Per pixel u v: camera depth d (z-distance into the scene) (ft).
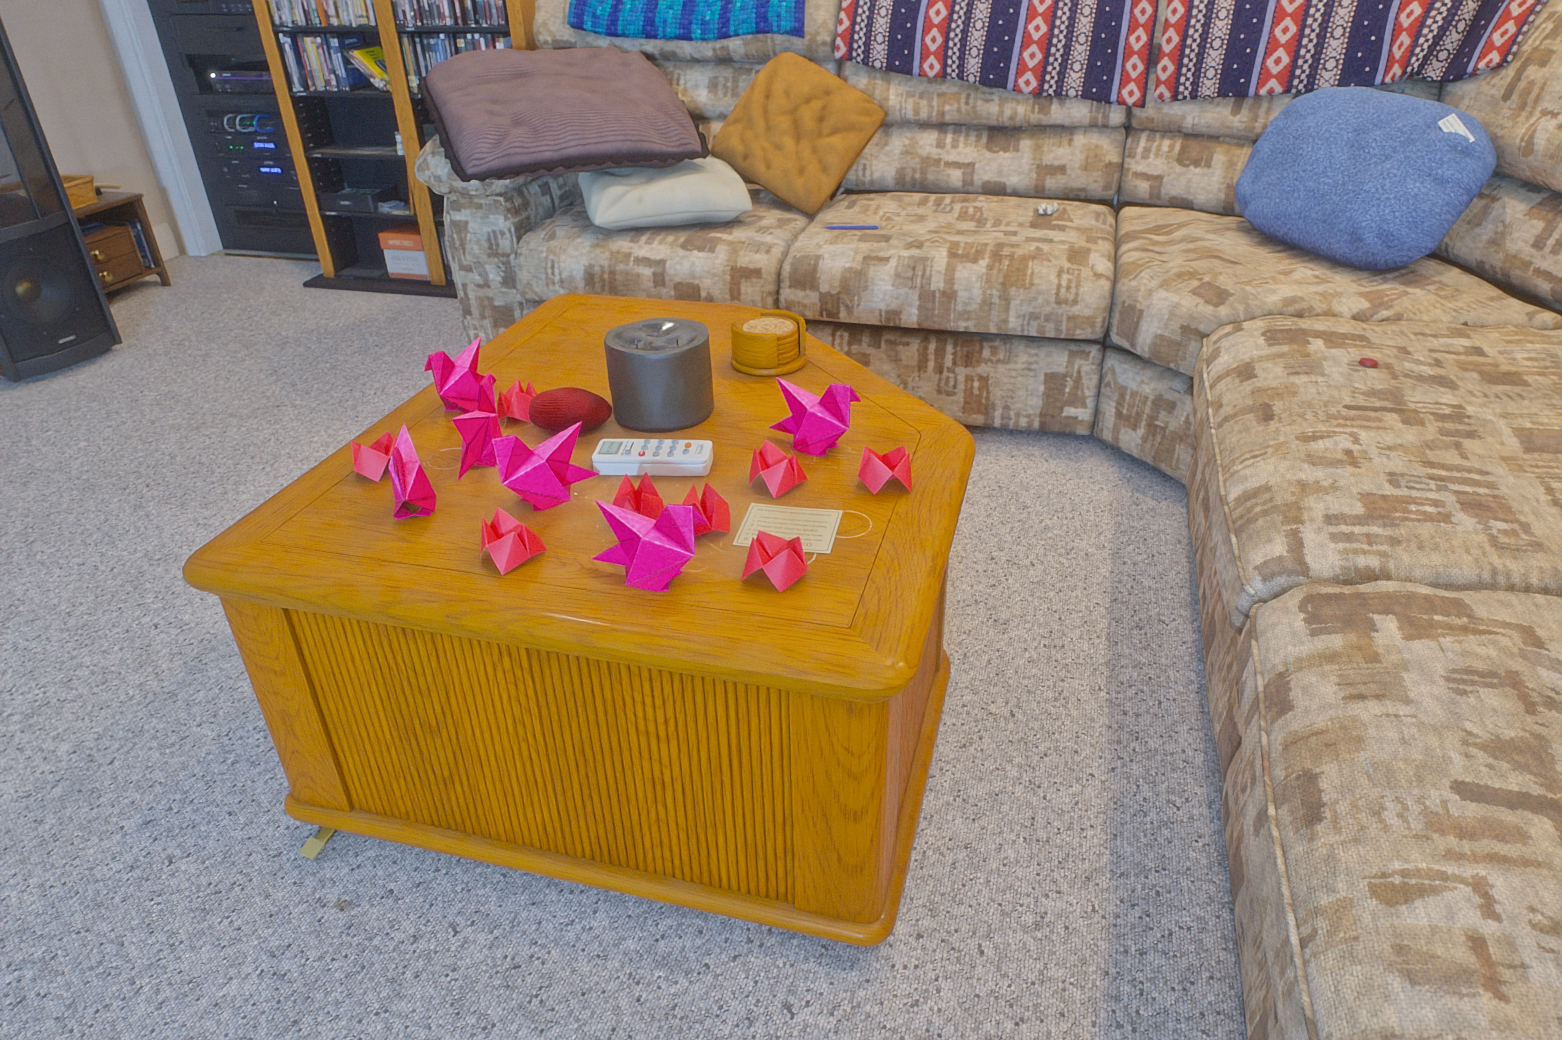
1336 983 2.616
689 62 9.363
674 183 8.244
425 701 4.162
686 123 8.390
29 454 8.417
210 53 12.102
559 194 9.311
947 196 8.914
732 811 3.999
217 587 3.981
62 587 6.717
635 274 8.127
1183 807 4.854
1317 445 4.835
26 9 11.118
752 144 8.640
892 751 3.791
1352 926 2.700
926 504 4.284
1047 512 7.202
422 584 3.872
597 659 3.787
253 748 5.367
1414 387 5.342
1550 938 2.542
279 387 9.479
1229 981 4.076
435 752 4.317
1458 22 6.937
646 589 3.798
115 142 12.317
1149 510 7.188
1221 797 4.902
